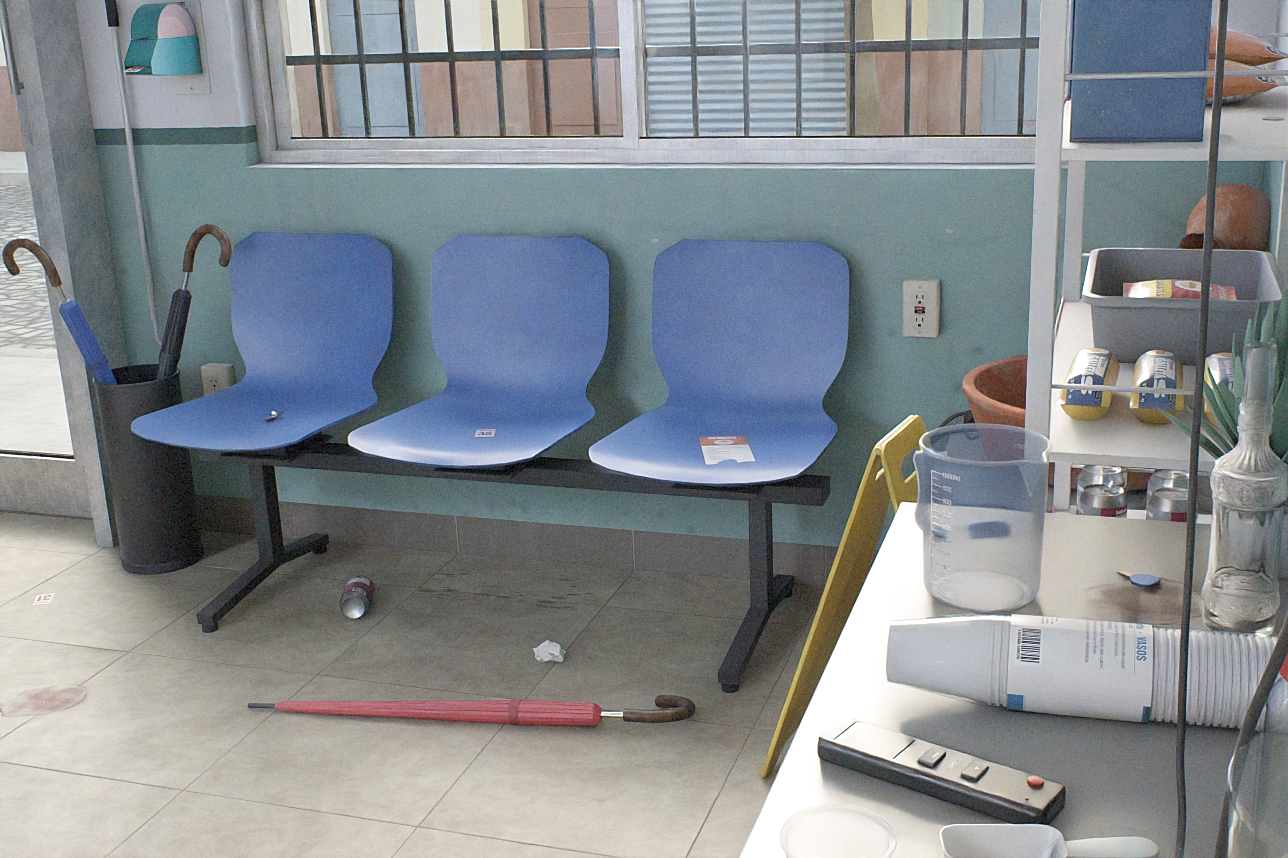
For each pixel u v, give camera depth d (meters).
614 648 3.065
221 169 3.509
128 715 2.861
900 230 3.045
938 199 3.002
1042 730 1.072
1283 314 1.296
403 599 3.355
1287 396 1.244
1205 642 1.048
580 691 2.885
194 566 3.600
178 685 2.978
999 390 2.874
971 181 2.971
